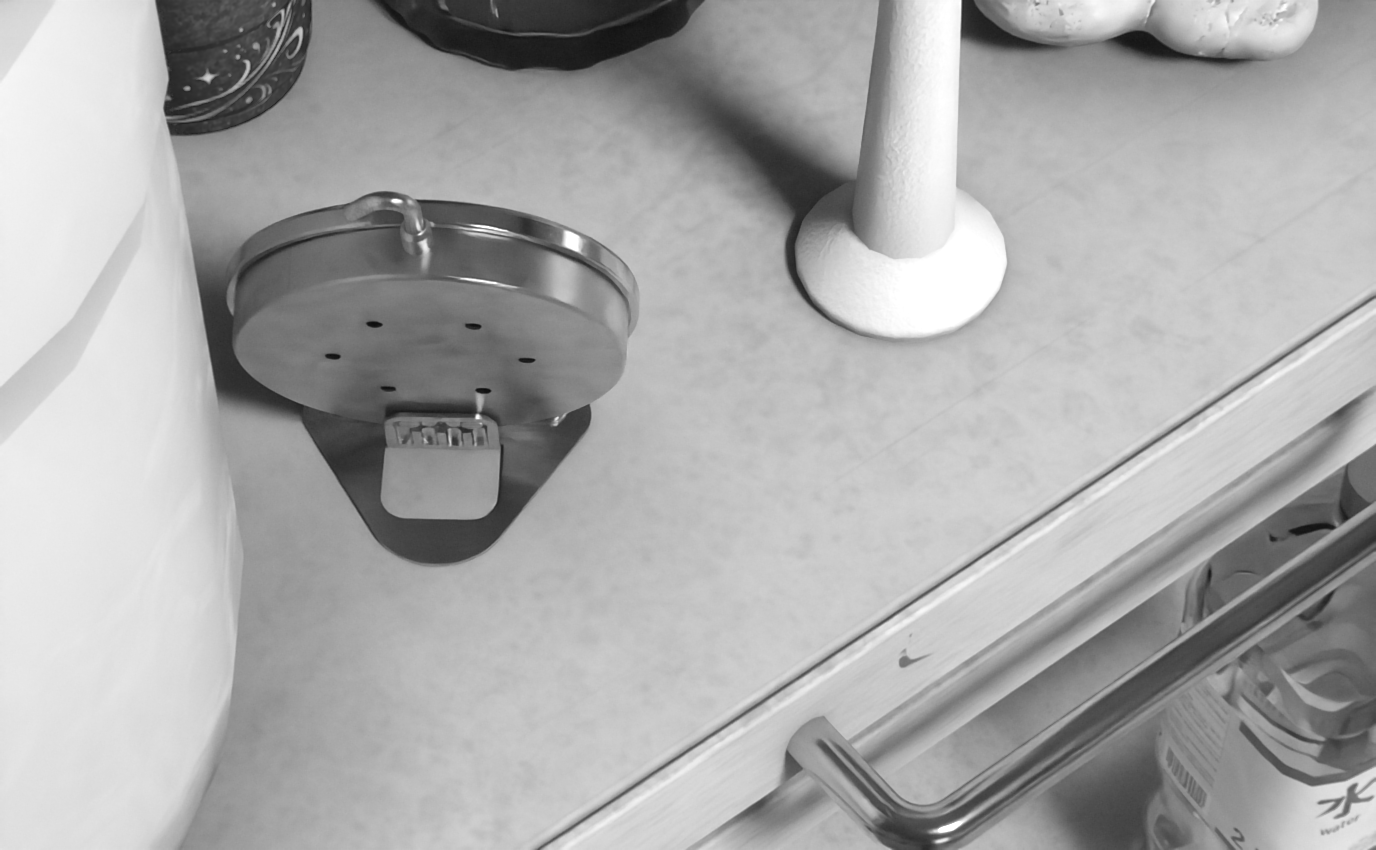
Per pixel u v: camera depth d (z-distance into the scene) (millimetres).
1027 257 735
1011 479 701
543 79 764
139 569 551
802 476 701
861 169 708
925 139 691
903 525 694
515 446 704
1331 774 1251
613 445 706
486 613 682
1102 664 1517
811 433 708
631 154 752
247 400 712
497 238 638
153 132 514
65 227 485
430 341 658
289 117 758
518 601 683
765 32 773
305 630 679
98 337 513
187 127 751
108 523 534
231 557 613
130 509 540
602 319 650
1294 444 771
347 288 637
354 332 655
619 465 703
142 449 539
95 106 485
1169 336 722
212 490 587
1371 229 740
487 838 652
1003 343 721
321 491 699
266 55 741
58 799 563
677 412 711
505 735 665
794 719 676
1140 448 707
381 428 707
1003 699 1507
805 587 685
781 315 726
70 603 535
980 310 723
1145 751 1491
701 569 688
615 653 676
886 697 697
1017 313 726
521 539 692
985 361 719
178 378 547
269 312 647
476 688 671
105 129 489
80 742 560
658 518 695
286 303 643
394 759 662
